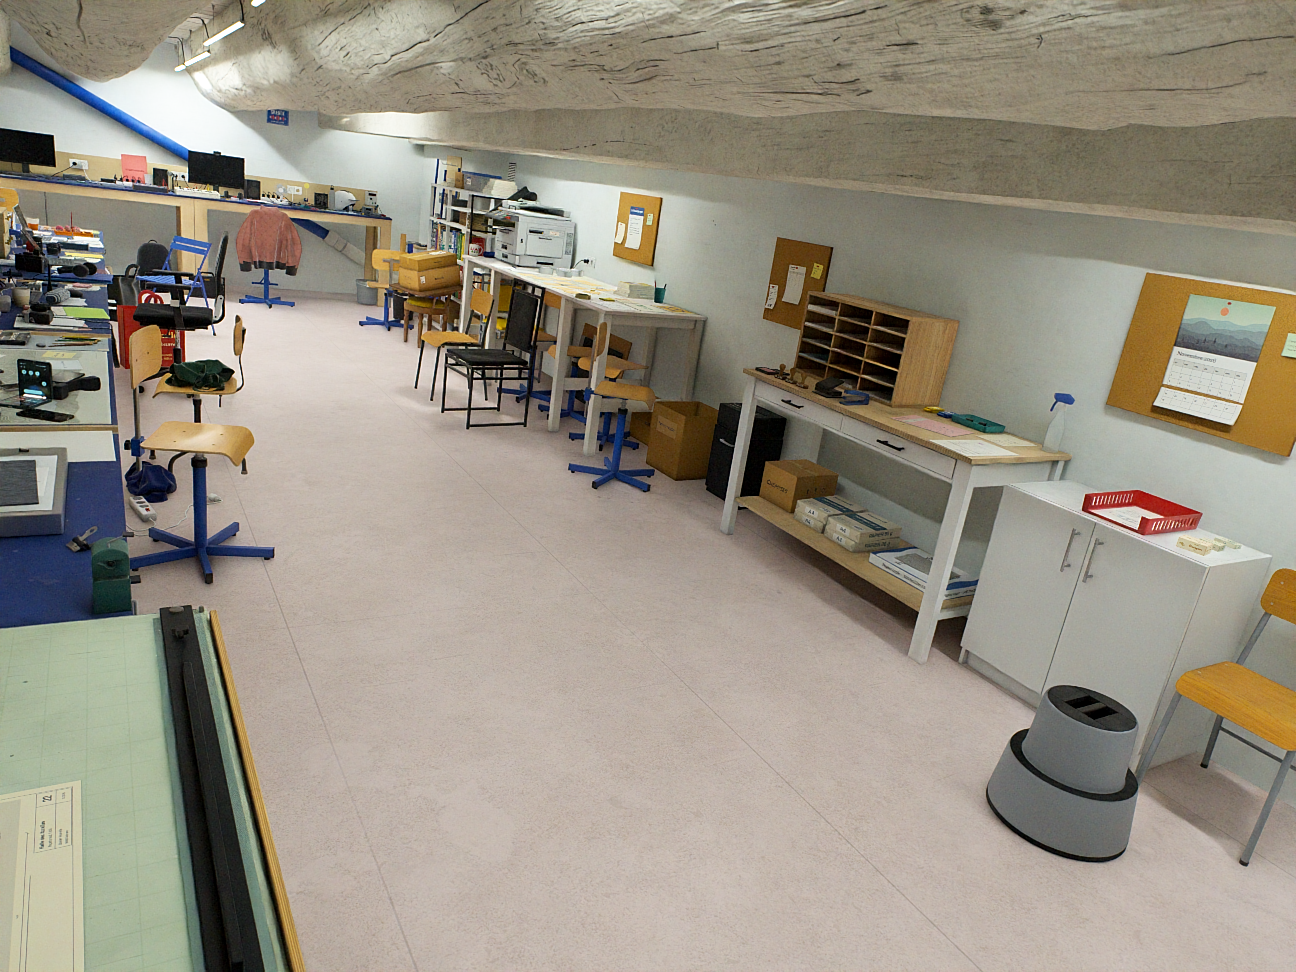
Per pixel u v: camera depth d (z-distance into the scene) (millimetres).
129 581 1757
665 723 3037
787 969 2122
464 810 2488
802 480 4615
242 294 9902
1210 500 3276
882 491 4669
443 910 2146
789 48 1663
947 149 2698
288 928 949
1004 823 2764
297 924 2048
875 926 2292
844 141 3067
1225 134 2031
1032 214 3847
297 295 10355
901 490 4557
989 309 4055
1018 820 2721
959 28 1344
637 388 5444
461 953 2036
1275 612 2999
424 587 3749
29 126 8980
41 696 1288
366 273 10840
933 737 3191
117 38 2205
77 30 2019
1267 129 1958
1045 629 3399
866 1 1418
